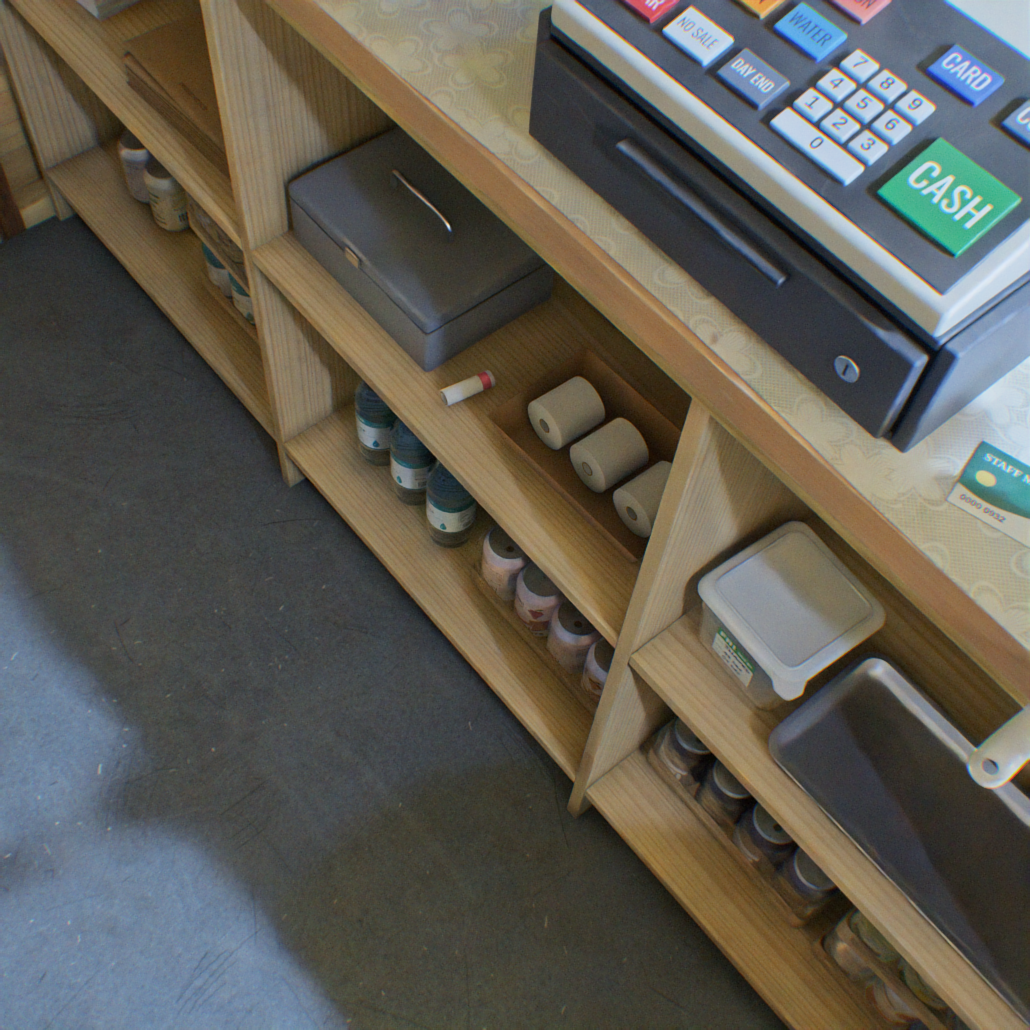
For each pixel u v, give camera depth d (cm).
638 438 129.5
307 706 173.8
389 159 143.5
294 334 164.5
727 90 74.9
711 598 115.2
